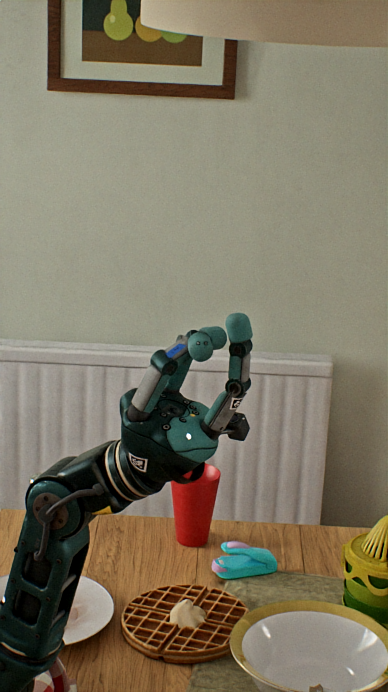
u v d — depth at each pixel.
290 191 2.716
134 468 1.135
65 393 2.799
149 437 1.101
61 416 2.818
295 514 2.879
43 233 2.763
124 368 2.773
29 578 1.228
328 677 1.569
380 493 2.945
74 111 2.673
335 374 2.851
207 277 2.785
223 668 1.594
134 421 1.102
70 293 2.807
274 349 2.836
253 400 2.789
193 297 2.801
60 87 2.636
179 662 1.599
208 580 1.812
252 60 2.627
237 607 1.701
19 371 2.786
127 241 2.764
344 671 1.580
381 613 1.608
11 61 2.643
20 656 1.247
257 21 1.038
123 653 1.624
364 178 2.702
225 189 2.719
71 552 1.204
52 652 1.260
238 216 2.738
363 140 2.675
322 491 2.860
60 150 2.702
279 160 2.695
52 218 2.752
